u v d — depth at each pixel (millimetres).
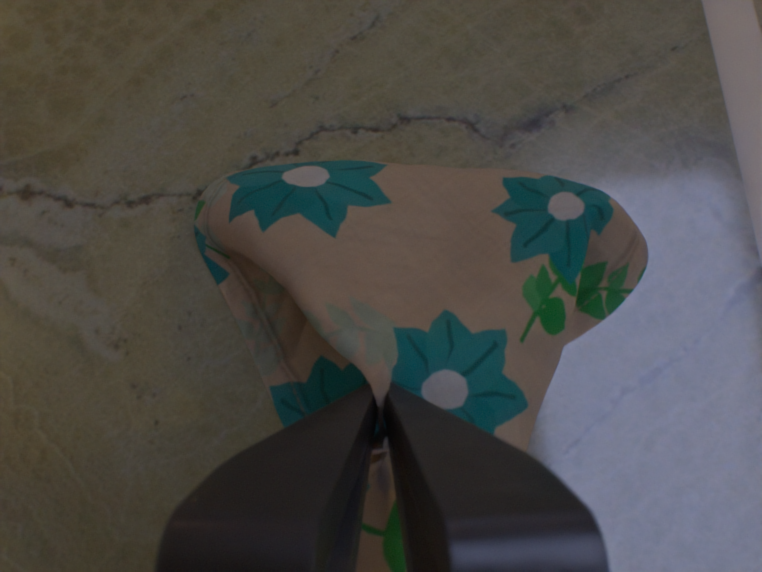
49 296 199
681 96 203
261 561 67
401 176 183
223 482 80
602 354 179
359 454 110
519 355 155
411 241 171
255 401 183
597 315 181
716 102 201
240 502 74
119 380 188
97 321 195
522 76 211
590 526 69
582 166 198
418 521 111
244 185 180
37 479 181
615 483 167
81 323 195
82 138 217
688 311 181
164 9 233
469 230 173
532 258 163
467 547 67
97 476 179
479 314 155
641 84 206
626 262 179
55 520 176
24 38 234
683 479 166
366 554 134
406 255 169
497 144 203
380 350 136
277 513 71
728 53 210
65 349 193
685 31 211
